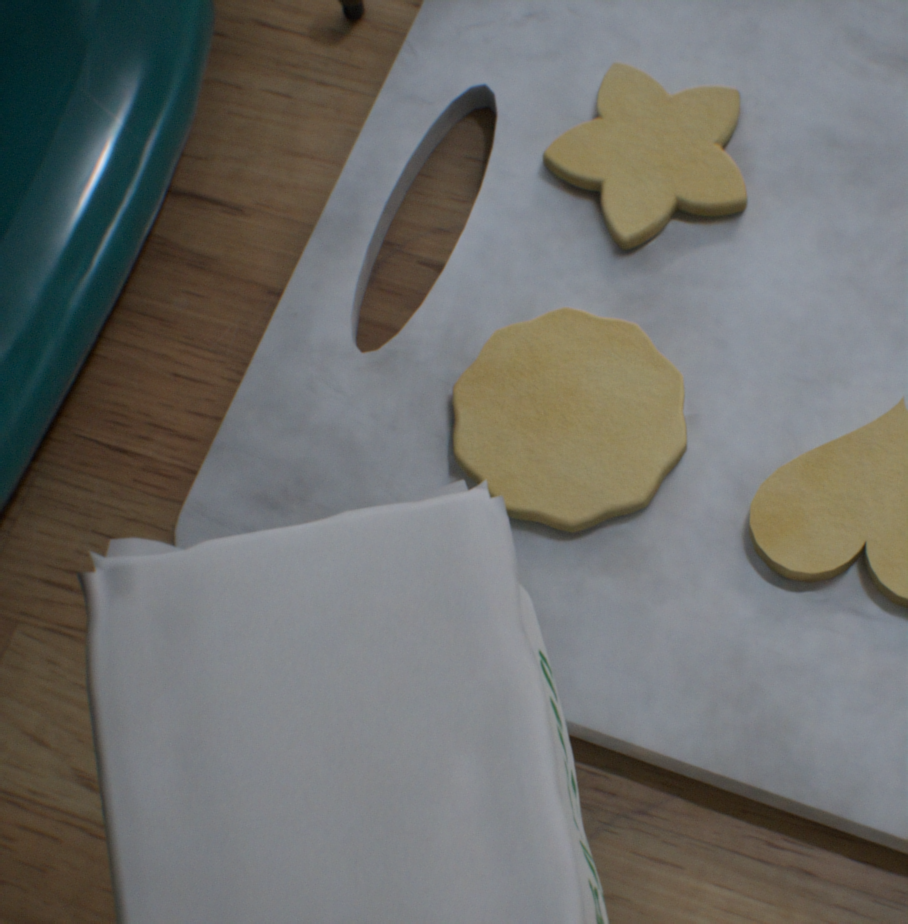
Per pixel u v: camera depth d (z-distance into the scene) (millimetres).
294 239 686
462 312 664
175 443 665
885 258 666
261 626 433
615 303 664
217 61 707
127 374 672
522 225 673
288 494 646
